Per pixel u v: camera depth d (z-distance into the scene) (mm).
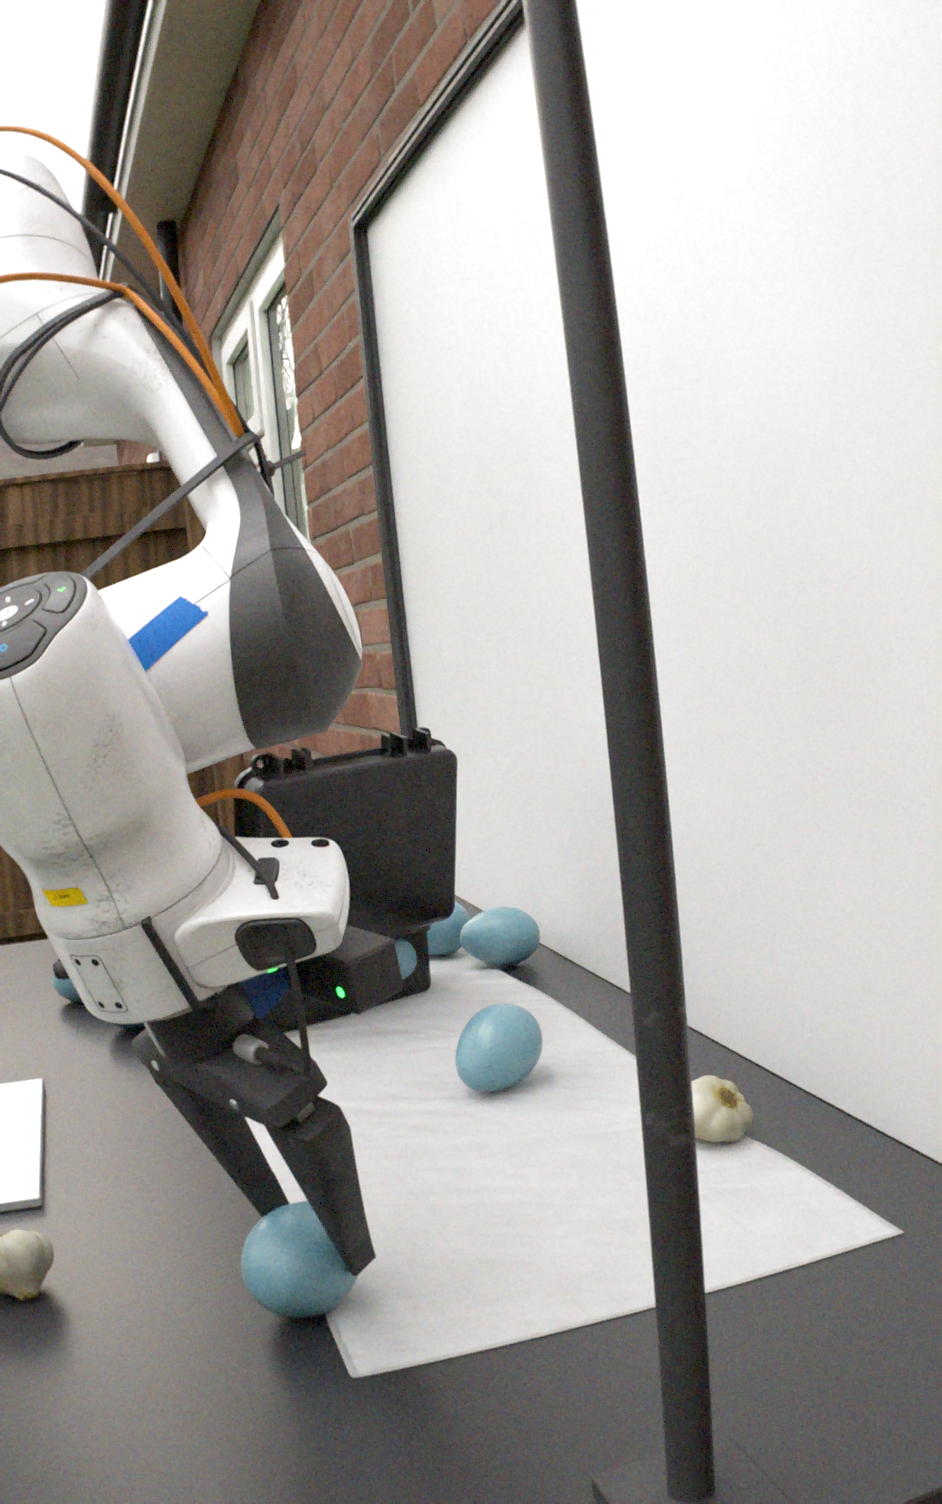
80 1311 688
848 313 749
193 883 558
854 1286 640
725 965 1029
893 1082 815
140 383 659
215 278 3726
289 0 2471
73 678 511
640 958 443
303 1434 558
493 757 1530
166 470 4254
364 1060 1108
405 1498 503
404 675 1833
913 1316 600
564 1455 526
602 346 421
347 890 595
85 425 698
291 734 631
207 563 613
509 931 1346
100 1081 1106
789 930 925
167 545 4271
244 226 3188
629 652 431
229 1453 544
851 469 775
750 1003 996
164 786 545
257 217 3011
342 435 2436
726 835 1001
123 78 3268
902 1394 534
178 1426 568
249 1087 588
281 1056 585
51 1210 833
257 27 2801
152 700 548
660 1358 463
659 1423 542
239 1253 756
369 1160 887
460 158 1362
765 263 827
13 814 524
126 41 3033
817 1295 637
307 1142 587
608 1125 908
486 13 1484
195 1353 638
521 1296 675
